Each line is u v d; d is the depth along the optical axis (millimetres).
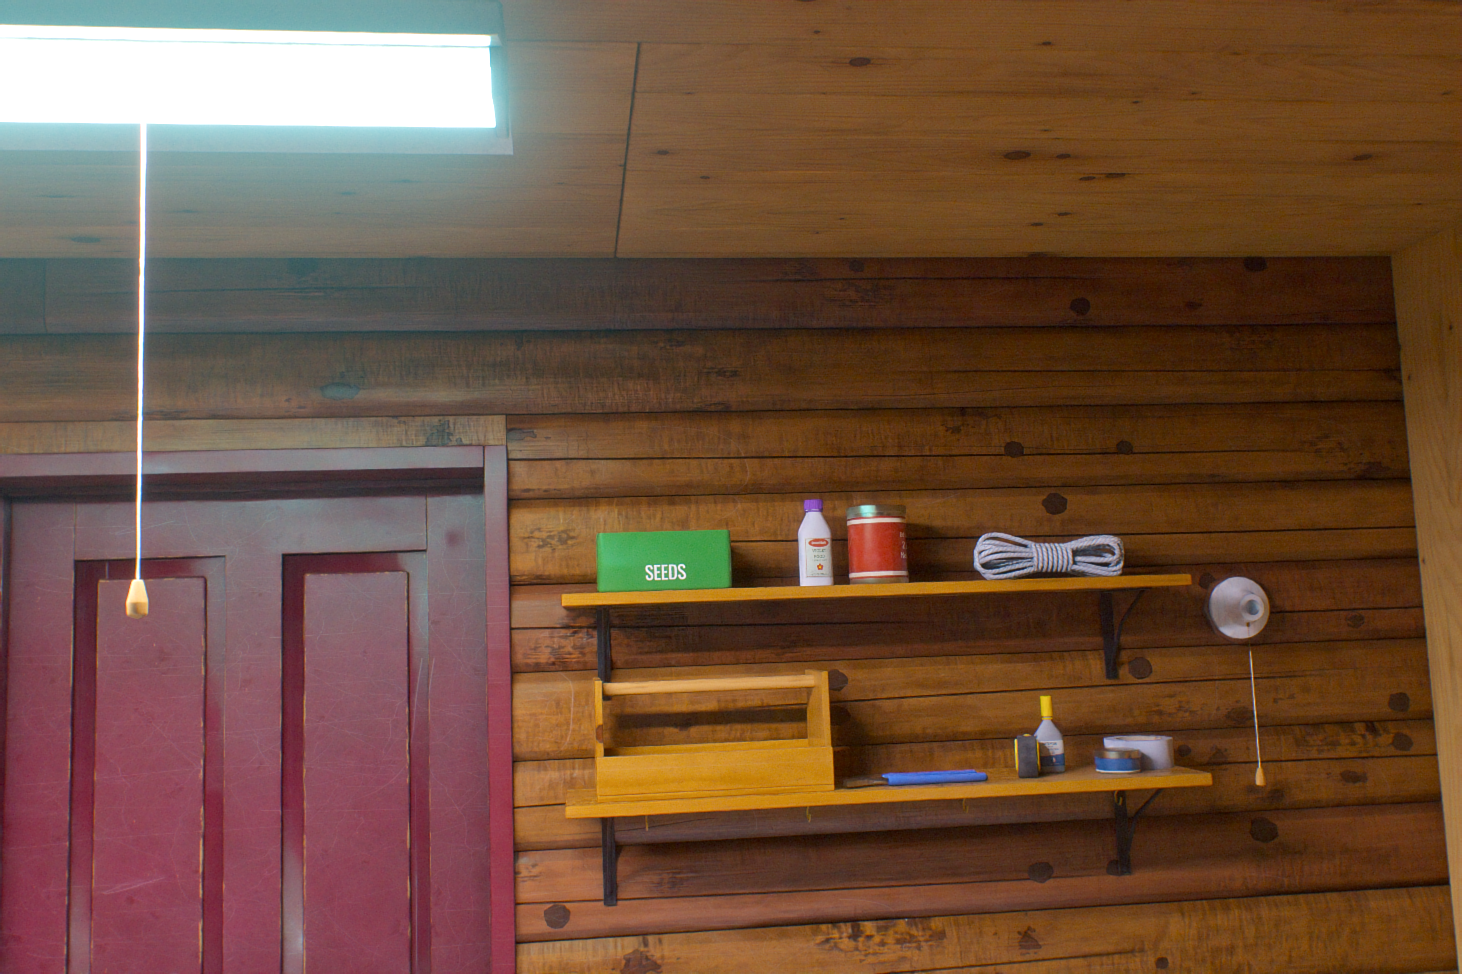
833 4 1422
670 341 2344
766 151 1851
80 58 1113
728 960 2233
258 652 2358
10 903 2263
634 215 2115
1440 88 1717
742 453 2332
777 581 2326
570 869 2221
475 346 2299
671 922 2232
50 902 2270
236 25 1096
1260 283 2490
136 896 2295
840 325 2394
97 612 2344
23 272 2224
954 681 2333
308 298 2274
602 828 2226
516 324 2320
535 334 2325
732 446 2332
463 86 1117
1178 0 1443
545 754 2244
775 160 1888
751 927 2266
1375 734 2416
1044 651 2374
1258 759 2380
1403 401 2511
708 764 2065
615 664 2276
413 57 1133
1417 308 2444
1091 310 2444
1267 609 2393
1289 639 2428
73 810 2305
